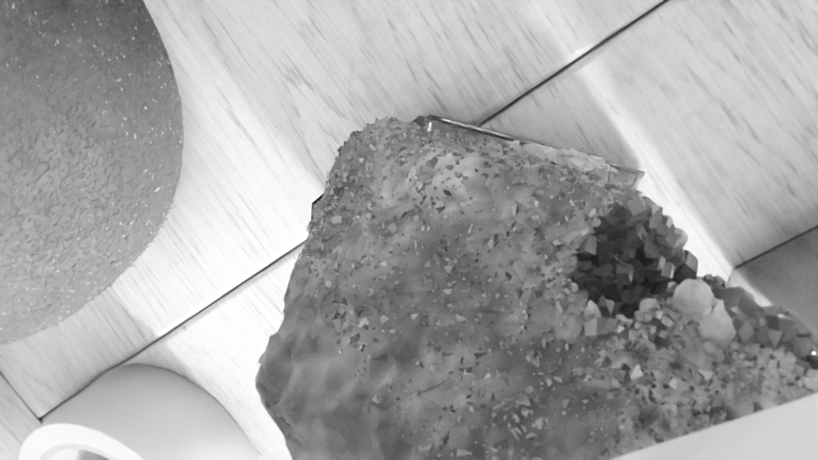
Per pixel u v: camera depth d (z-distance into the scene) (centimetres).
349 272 11.2
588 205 10.5
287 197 39.6
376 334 10.9
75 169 33.5
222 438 45.4
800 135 30.4
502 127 34.4
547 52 32.6
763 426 6.3
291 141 38.4
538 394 9.9
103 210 35.0
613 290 11.3
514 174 11.0
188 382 46.3
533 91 33.6
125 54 35.7
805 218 31.4
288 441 11.1
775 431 6.1
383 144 12.6
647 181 33.0
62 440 44.3
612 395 9.7
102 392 45.6
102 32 34.9
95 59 34.2
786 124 30.4
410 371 10.5
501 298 10.5
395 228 11.3
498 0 32.6
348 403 10.7
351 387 10.7
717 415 9.6
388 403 10.5
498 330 10.4
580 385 9.8
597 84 32.4
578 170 11.9
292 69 37.0
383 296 10.9
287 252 42.0
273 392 11.3
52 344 49.6
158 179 37.8
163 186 38.2
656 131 32.2
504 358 10.3
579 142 33.5
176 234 43.0
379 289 11.0
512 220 10.8
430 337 10.5
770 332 10.4
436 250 11.0
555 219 10.6
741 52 30.1
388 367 10.7
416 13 34.0
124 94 35.3
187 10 37.8
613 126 32.7
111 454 43.2
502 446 9.8
